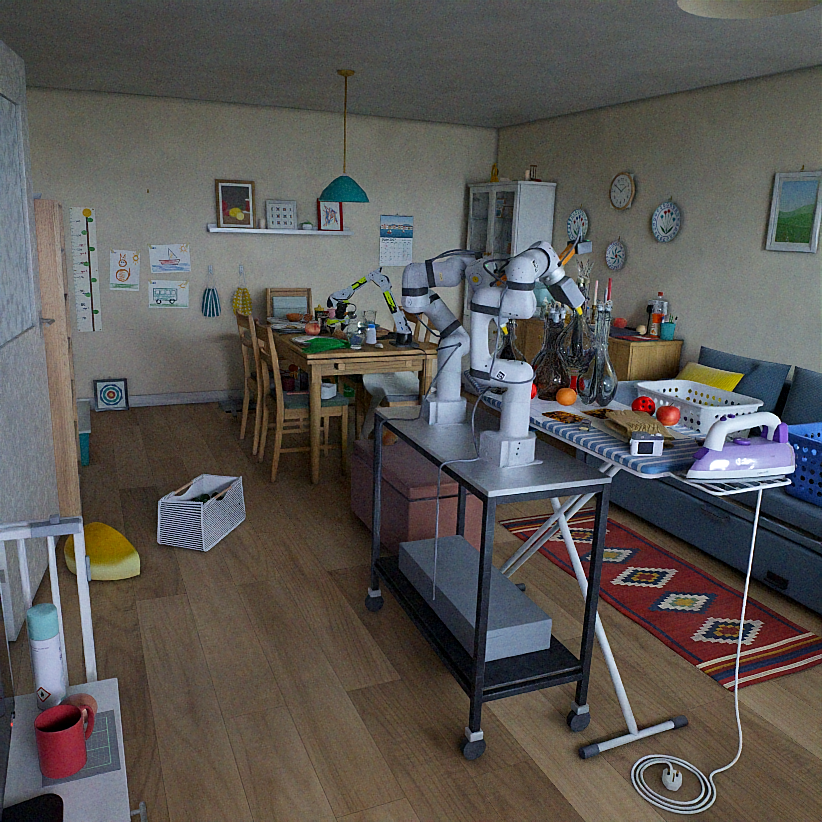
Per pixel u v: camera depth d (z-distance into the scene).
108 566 2.895
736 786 1.922
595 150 5.161
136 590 2.856
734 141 4.052
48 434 3.125
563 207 5.554
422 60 3.843
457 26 3.162
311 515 3.662
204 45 3.642
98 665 2.362
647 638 2.638
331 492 3.986
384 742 2.060
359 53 3.730
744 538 3.038
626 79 4.109
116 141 5.157
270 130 5.566
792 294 3.785
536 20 3.023
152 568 3.042
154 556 3.152
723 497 3.170
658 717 2.201
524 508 3.850
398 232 6.175
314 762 1.971
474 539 3.153
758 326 3.998
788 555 2.842
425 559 2.498
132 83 4.715
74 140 5.048
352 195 4.228
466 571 2.420
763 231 3.922
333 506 3.789
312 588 2.928
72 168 5.085
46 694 1.433
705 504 3.225
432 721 2.156
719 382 3.770
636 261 4.859
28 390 2.791
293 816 1.783
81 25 3.293
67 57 3.967
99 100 5.052
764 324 3.961
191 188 5.437
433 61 3.858
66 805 1.208
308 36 3.416
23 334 2.729
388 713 2.186
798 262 3.738
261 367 4.303
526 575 3.100
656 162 4.621
